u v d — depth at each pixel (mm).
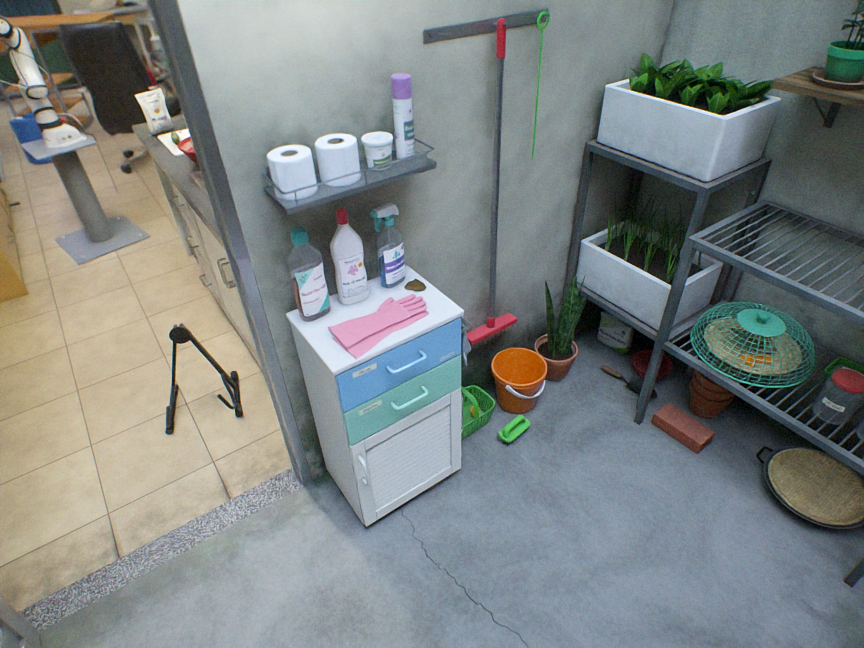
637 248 2314
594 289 2381
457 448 2031
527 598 1776
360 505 1874
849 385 1635
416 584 1822
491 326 2225
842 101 1474
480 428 2336
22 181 4547
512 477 2139
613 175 2297
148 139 2832
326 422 1804
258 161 1391
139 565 1903
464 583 1820
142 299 3161
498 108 1697
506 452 2234
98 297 3190
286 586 1830
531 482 2119
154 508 2078
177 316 3023
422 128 1628
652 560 1862
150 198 4217
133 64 4010
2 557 1941
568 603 1759
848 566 1826
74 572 1890
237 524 2015
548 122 1920
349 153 1386
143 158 4672
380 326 1579
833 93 1485
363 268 1646
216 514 2050
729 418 2339
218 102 1268
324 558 1902
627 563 1856
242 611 1770
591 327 2841
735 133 1713
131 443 2329
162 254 3552
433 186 1764
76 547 1962
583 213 2254
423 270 1927
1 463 2267
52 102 5423
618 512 2007
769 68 1807
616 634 1683
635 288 2185
